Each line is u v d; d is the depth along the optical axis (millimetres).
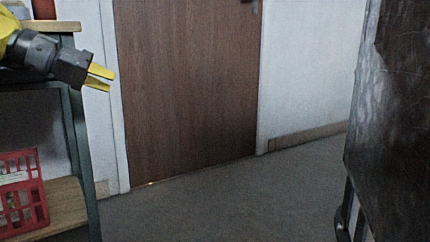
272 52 1860
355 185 601
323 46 2102
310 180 1690
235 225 1298
